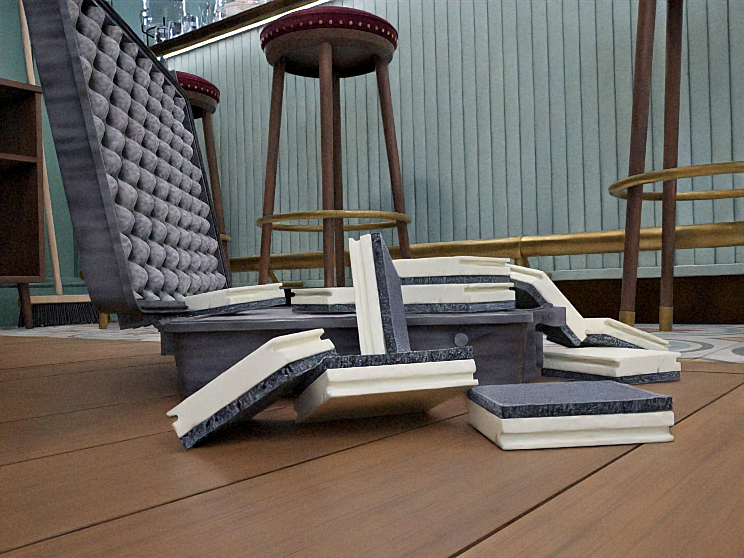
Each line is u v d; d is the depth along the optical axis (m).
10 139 2.404
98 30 0.737
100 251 0.659
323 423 0.539
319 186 2.313
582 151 1.786
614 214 1.735
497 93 1.923
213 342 0.658
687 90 1.633
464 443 0.458
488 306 0.714
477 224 1.965
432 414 0.566
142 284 0.705
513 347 0.665
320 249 2.313
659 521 0.297
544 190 1.844
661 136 1.667
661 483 0.353
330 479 0.379
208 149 2.240
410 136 2.096
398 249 1.890
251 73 2.507
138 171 0.765
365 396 0.477
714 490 0.339
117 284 0.658
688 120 1.632
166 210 0.852
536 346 0.724
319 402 0.483
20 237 2.369
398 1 2.120
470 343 0.662
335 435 0.494
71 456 0.449
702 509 0.311
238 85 2.541
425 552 0.271
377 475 0.385
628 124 1.713
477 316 0.650
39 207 2.301
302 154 2.357
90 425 0.555
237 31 2.499
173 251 0.849
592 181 1.767
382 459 0.421
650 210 1.684
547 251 1.638
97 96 0.700
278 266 2.162
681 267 1.639
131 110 0.841
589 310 1.804
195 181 1.090
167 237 0.870
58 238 2.816
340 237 1.952
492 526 0.298
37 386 0.813
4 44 2.670
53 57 0.660
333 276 1.606
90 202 0.658
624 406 0.466
